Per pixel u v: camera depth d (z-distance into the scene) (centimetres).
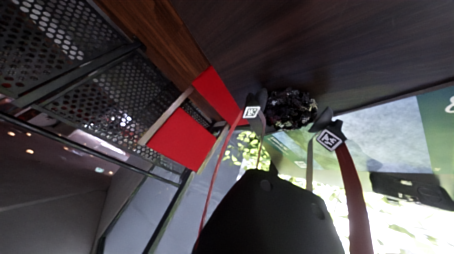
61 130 742.5
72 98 74.2
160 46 101.6
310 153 8.7
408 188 18.8
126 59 99.2
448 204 16.1
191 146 63.6
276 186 5.2
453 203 15.9
